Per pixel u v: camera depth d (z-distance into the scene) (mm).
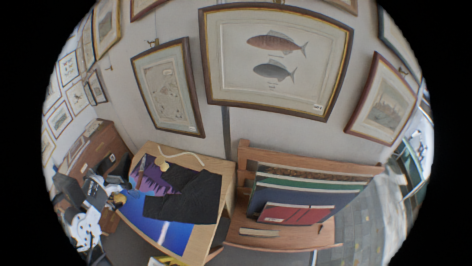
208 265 642
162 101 429
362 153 371
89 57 256
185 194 461
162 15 200
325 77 236
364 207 831
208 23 207
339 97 277
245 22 195
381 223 497
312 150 449
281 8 145
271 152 436
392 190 761
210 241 329
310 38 183
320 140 405
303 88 282
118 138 852
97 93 510
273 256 707
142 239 696
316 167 426
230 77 315
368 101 214
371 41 104
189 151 672
